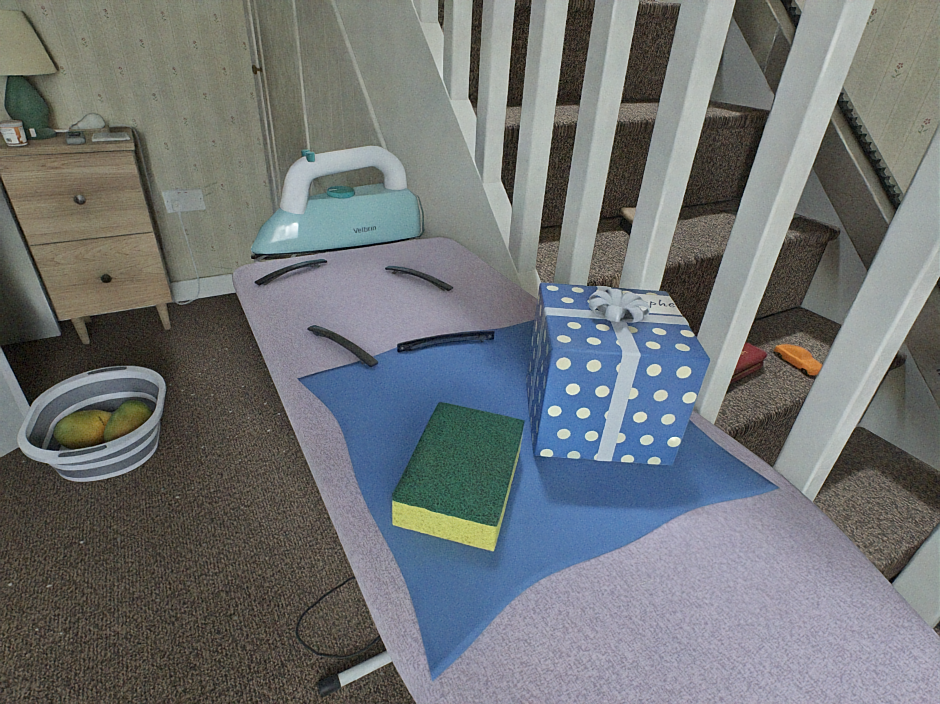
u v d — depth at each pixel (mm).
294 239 770
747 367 992
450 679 278
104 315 2285
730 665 291
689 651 297
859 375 401
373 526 359
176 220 2267
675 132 493
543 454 418
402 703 1056
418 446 378
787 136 408
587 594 323
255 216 2413
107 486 1488
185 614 1188
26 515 1393
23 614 1171
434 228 985
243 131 2225
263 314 597
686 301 1057
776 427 1009
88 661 1095
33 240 1804
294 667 1104
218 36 2030
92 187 1811
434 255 767
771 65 1086
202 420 1742
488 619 306
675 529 369
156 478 1521
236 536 1369
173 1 1918
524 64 1130
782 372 1032
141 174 2127
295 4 1422
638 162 1118
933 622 395
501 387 500
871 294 382
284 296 637
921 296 370
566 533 360
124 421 1520
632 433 404
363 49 1092
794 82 395
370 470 401
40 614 1173
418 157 978
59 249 1852
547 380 382
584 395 387
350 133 1266
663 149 509
